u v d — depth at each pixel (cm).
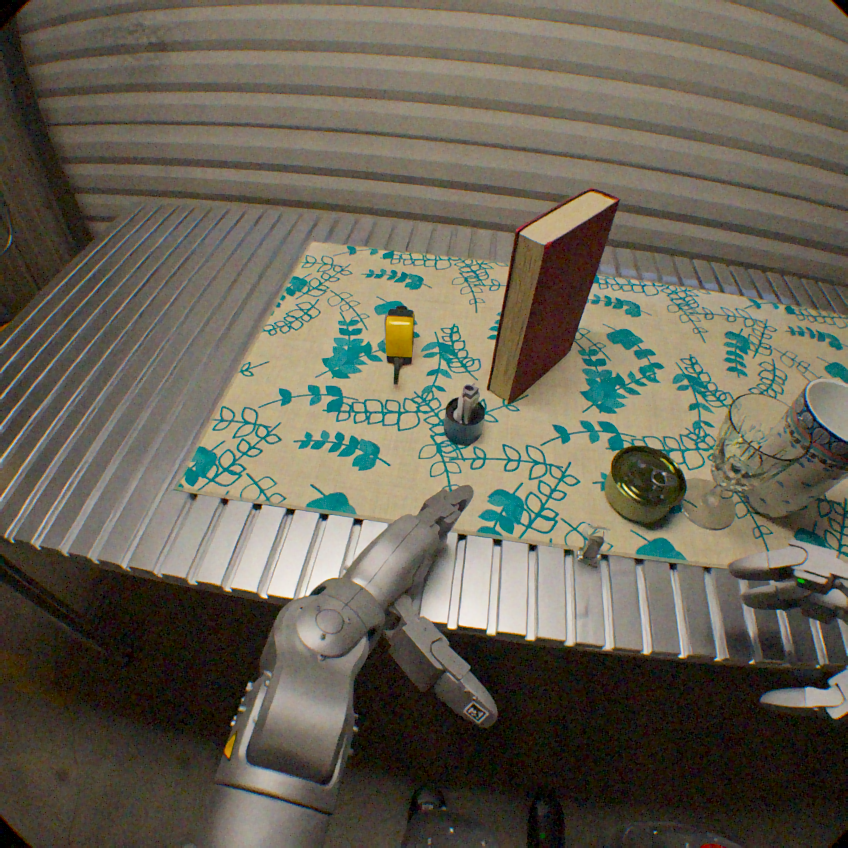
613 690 107.5
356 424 59.4
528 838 87.9
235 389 62.3
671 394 64.9
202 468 54.5
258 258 81.7
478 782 95.2
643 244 103.0
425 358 67.4
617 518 52.6
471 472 55.6
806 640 44.3
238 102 94.8
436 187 102.2
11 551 120.8
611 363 68.3
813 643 44.1
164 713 100.0
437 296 76.5
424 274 80.2
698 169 90.1
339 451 56.8
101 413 59.0
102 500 51.3
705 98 81.0
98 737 95.4
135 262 80.3
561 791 94.3
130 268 79.1
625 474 51.9
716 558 49.8
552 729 102.1
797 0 64.1
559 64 81.5
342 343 68.7
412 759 97.5
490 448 57.9
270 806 19.8
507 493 54.1
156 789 90.3
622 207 98.1
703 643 44.3
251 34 84.4
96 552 48.2
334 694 24.2
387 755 97.9
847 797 89.4
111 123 100.9
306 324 71.0
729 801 92.1
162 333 68.8
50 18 82.5
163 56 89.2
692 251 101.9
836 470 43.4
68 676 102.7
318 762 22.3
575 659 111.9
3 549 121.0
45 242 137.0
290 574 47.3
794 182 87.5
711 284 82.9
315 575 47.4
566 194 98.0
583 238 50.5
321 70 88.1
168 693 102.7
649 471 52.3
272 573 48.5
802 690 31.4
